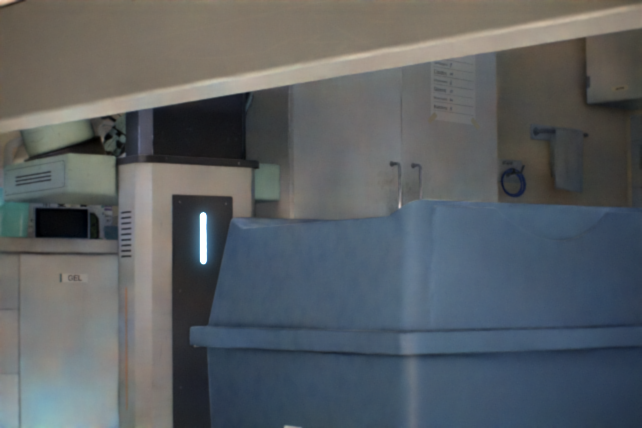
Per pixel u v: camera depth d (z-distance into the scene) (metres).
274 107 4.575
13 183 3.237
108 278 3.999
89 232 3.995
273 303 1.997
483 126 5.066
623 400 1.930
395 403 1.761
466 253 1.806
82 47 0.590
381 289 1.803
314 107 4.569
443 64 4.953
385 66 0.493
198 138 3.120
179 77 0.543
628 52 6.119
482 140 5.059
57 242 3.871
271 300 2.003
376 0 0.469
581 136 6.172
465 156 5.000
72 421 3.900
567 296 1.880
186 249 3.067
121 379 3.058
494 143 5.098
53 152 3.164
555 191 6.164
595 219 1.945
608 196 6.396
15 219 3.854
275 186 3.316
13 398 3.788
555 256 1.883
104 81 0.578
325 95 4.601
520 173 5.902
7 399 3.776
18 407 3.796
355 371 1.831
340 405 1.859
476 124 5.042
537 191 6.089
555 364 1.868
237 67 0.518
